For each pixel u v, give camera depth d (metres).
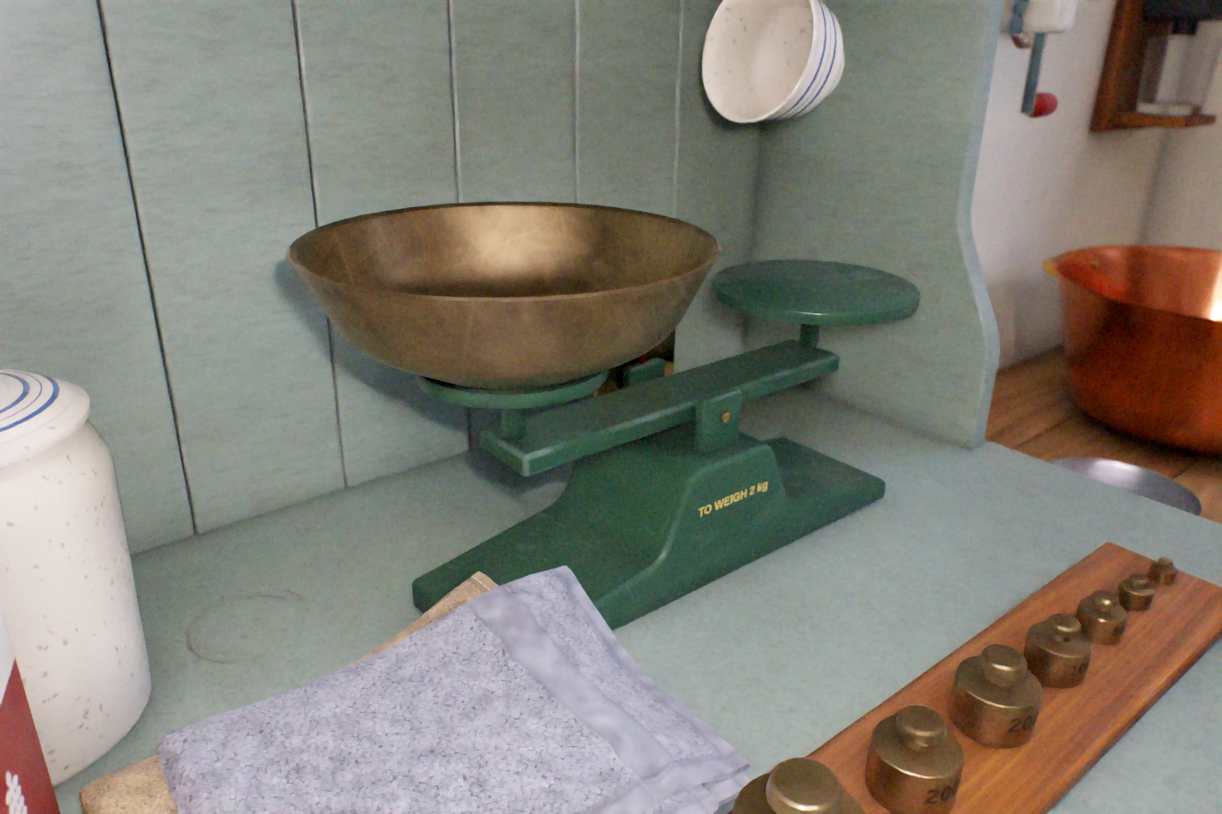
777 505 0.531
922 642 0.469
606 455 0.522
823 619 0.486
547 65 0.609
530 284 0.488
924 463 0.659
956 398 0.678
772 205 0.768
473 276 0.486
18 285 0.456
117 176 0.469
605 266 0.481
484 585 0.456
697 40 0.685
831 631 0.476
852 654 0.459
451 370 0.356
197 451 0.539
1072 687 0.420
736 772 0.378
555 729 0.366
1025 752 0.383
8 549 0.330
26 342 0.466
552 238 0.492
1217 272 1.149
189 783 0.336
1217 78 1.303
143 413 0.513
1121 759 0.396
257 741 0.356
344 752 0.353
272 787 0.336
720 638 0.470
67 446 0.354
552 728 0.366
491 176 0.608
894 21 0.645
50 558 0.344
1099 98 1.186
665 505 0.485
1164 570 0.497
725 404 0.490
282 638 0.465
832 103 0.700
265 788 0.336
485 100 0.588
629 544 0.494
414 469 0.640
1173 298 1.169
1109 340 0.976
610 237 0.482
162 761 0.355
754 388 0.524
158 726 0.407
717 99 0.584
